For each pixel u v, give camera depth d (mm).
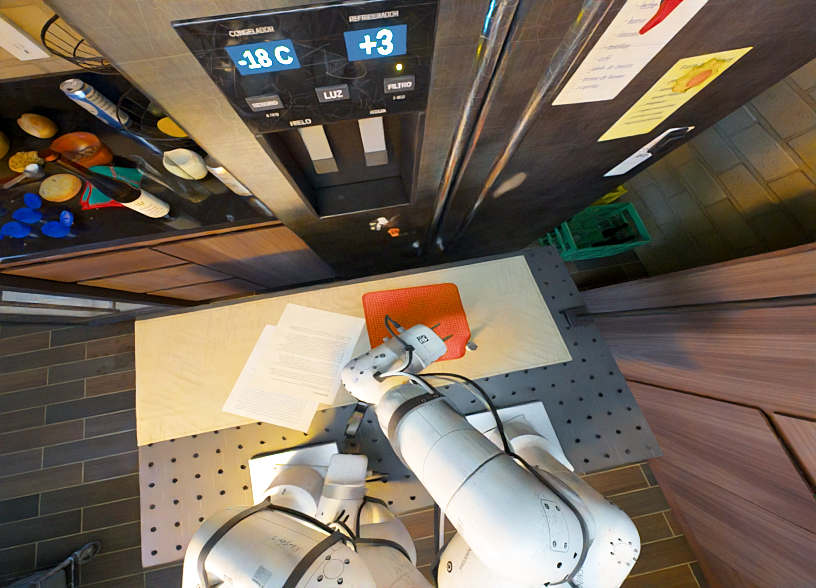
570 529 175
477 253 1181
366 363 347
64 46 630
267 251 893
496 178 455
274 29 225
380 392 337
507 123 394
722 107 450
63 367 1431
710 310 374
